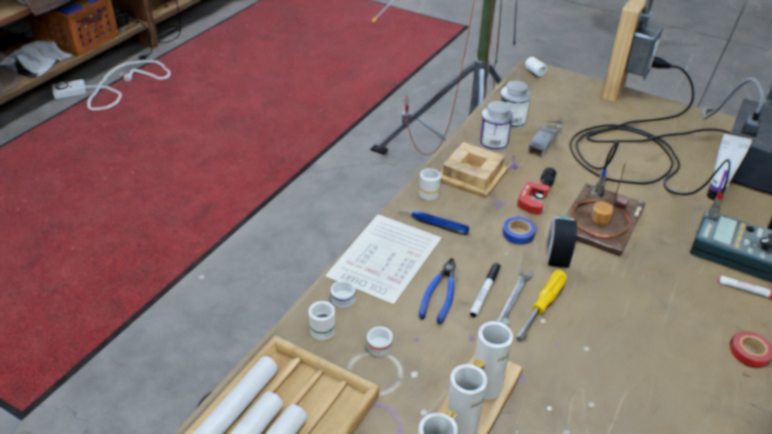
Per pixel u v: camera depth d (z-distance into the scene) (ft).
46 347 7.420
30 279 8.157
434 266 4.447
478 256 4.526
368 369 3.830
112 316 7.767
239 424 3.421
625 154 5.430
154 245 8.644
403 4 14.174
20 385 7.051
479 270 4.430
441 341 3.991
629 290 4.331
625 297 4.285
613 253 4.566
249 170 9.842
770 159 4.931
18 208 9.103
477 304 4.154
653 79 12.125
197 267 8.402
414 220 4.778
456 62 12.398
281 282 8.251
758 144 4.953
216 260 8.500
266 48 12.575
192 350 7.465
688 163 5.362
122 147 10.181
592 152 5.439
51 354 7.352
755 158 4.980
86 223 8.917
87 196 9.323
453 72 12.125
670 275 4.439
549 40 13.137
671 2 14.603
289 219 9.104
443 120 10.970
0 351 7.363
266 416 3.466
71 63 11.098
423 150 10.345
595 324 4.115
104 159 9.951
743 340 3.997
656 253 4.590
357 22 13.460
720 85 12.031
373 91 11.542
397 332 4.032
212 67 12.009
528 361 3.899
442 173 5.119
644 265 4.502
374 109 11.153
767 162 4.953
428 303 4.207
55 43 11.256
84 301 7.922
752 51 13.025
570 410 3.664
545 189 4.944
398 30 13.247
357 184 9.694
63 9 10.883
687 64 12.570
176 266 8.380
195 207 9.209
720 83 12.083
